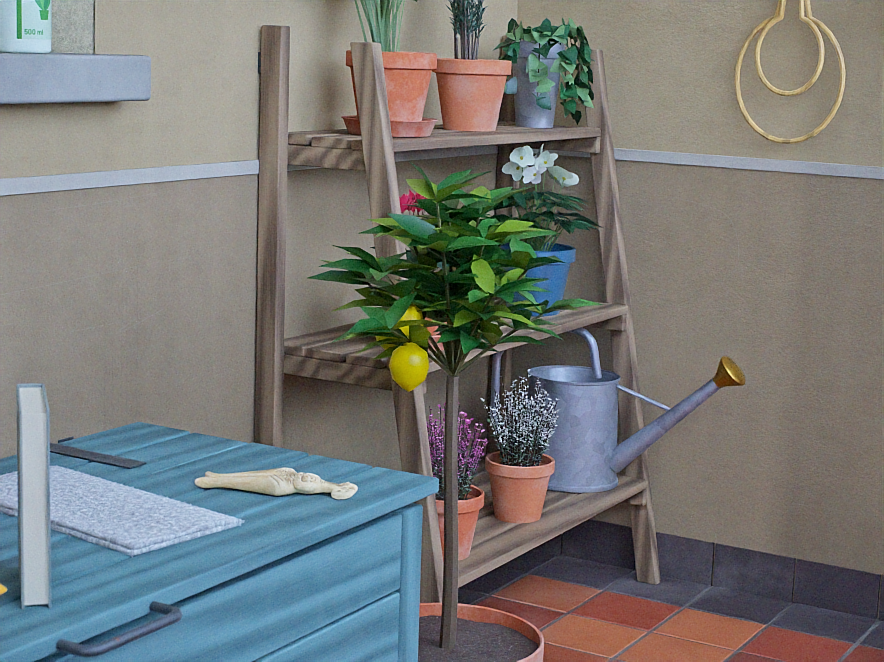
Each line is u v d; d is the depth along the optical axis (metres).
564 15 3.076
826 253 2.877
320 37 2.582
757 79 2.902
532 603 2.937
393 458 2.918
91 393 2.217
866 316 2.855
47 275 2.118
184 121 2.322
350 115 2.581
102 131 2.179
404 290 2.011
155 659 1.535
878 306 2.842
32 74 1.980
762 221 2.929
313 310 2.649
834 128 2.843
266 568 1.686
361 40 2.682
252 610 1.662
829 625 2.874
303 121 2.570
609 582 3.067
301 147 2.457
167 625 1.454
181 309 2.361
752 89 2.909
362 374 2.455
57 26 2.177
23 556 1.434
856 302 2.861
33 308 2.103
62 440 2.177
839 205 2.854
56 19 2.176
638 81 3.018
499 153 3.107
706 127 2.962
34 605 1.453
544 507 2.838
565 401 2.916
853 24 2.803
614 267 3.017
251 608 1.660
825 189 2.863
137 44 2.218
